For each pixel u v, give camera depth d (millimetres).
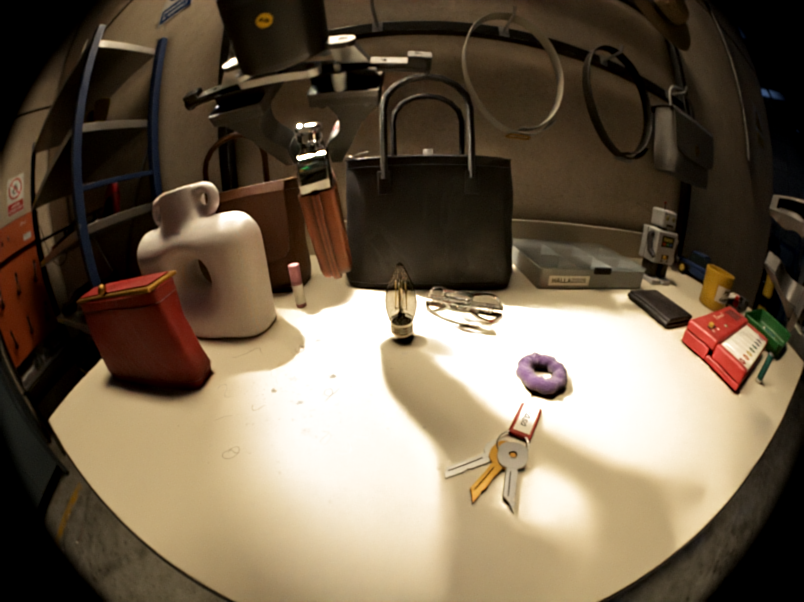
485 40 420
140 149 512
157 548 59
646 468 114
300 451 170
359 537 112
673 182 504
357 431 190
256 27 65
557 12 337
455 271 408
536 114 497
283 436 181
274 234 380
